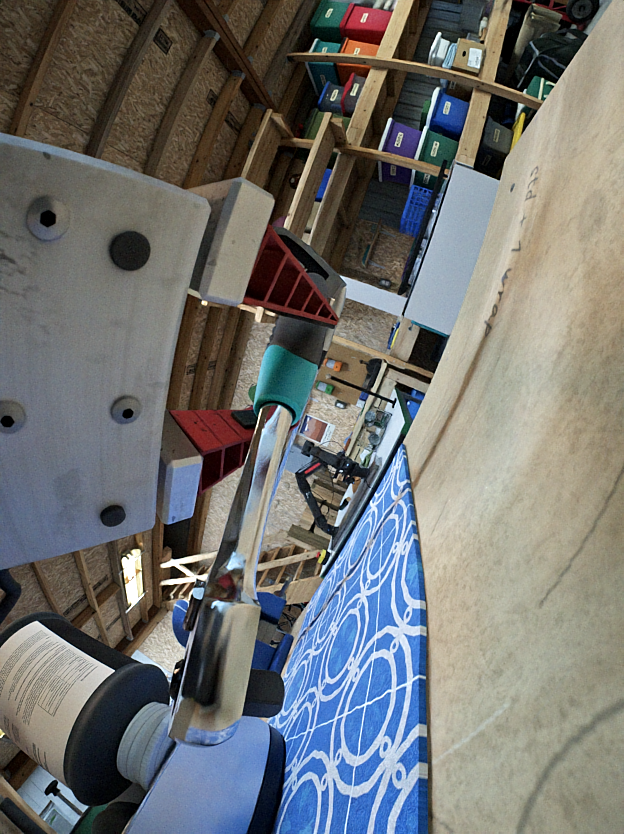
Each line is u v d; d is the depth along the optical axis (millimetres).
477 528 96
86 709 70
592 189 65
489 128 1438
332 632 191
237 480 3864
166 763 70
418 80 2025
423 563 126
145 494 59
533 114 1250
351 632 156
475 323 192
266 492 76
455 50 1177
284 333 109
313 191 1752
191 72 1057
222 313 3058
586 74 56
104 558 2386
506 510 83
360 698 92
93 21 499
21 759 1038
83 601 2141
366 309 2844
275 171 2614
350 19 1307
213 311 2772
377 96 1526
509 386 114
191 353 2808
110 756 62
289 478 3600
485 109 1307
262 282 72
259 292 72
